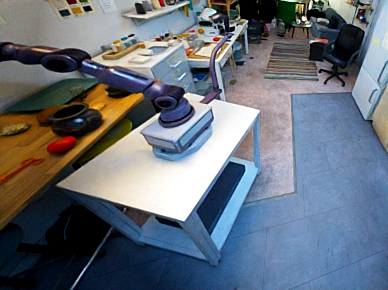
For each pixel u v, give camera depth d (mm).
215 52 863
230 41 2084
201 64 1663
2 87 743
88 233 909
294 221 1216
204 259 920
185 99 734
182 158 743
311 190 1409
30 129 715
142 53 1161
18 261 821
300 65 3206
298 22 4456
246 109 1052
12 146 653
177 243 939
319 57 3457
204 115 801
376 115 2013
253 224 1161
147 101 1239
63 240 857
